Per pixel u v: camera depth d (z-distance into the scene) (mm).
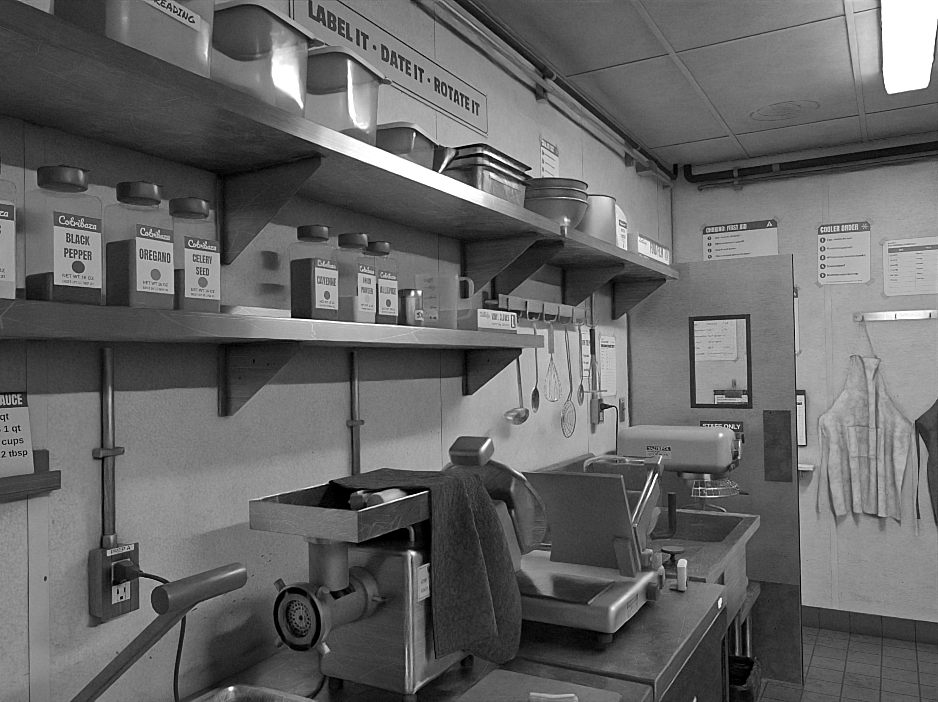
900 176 4022
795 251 4277
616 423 3279
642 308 3787
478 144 1964
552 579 1800
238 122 1188
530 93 2831
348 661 1379
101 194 1277
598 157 3481
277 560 1620
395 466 2010
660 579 1886
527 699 1332
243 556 1536
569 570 1902
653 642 1629
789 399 3447
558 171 3047
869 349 4092
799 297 4266
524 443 2714
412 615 1323
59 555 1199
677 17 2588
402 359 2051
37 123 1176
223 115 1155
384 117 2003
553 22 2611
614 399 3601
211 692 1263
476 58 2462
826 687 3448
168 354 1388
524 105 2781
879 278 4069
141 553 1329
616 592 1711
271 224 1627
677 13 2559
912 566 3988
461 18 2244
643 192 4108
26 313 921
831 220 4187
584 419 3246
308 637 1210
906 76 2904
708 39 2769
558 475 1757
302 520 1234
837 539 4166
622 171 3791
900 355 4019
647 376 3773
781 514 3462
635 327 3805
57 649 1192
